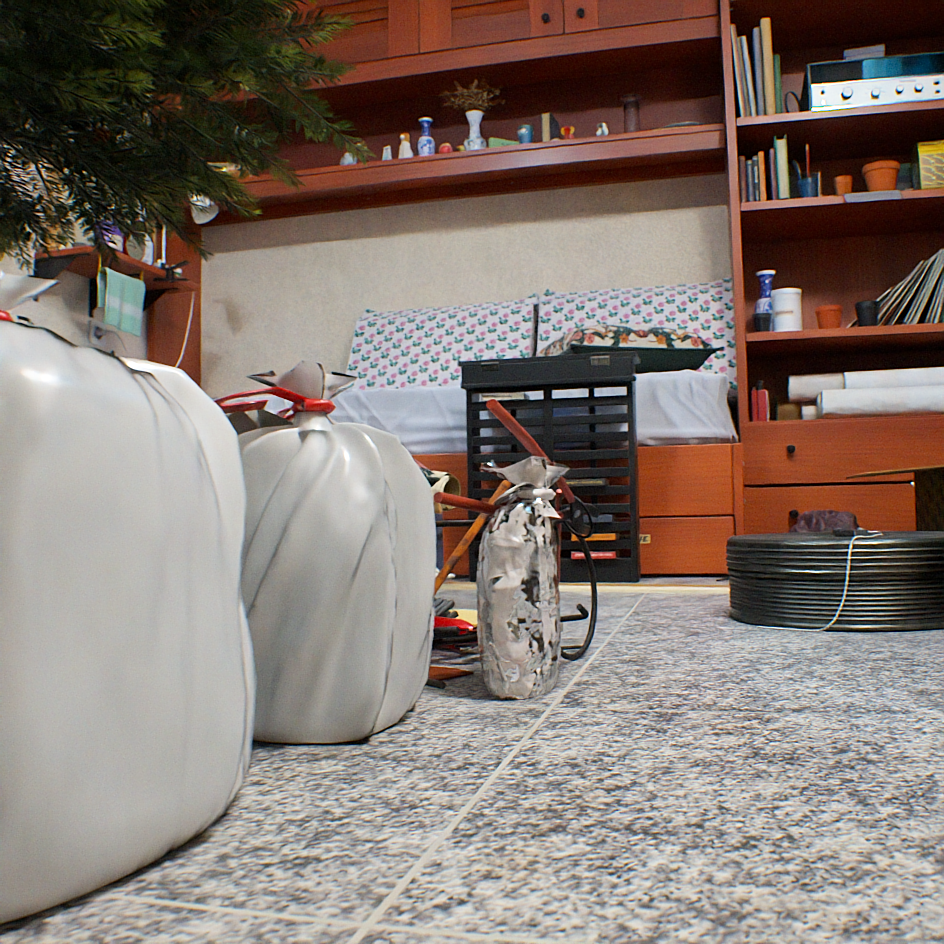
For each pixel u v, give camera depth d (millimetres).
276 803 587
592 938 392
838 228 3058
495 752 705
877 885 436
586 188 3400
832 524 2269
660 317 3105
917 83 2763
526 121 3452
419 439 2558
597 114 3389
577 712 837
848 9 2943
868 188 2825
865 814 538
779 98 2919
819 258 3184
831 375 2919
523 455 2306
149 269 3043
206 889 449
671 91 3328
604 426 2443
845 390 2782
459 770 658
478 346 3208
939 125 2869
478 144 3246
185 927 406
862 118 2821
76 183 964
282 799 595
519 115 3459
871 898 421
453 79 3403
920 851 476
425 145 3335
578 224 3402
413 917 417
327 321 3620
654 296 3154
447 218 3521
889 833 505
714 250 3283
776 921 402
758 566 1390
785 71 3234
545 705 870
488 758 688
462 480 2497
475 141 3242
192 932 401
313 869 476
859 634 1271
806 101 2926
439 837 522
